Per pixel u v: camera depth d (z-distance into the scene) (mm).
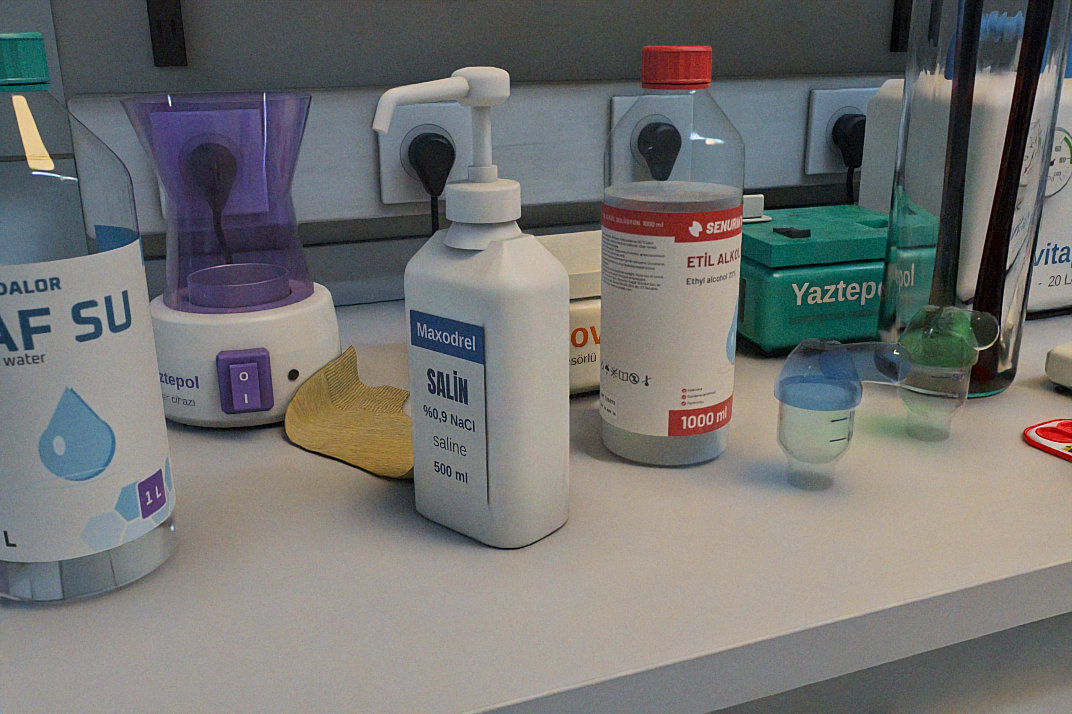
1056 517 515
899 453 595
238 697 381
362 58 887
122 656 407
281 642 415
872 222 822
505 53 933
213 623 429
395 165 850
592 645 411
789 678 427
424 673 394
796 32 1039
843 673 439
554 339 471
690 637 416
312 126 825
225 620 431
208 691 385
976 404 671
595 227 1004
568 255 704
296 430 628
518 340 454
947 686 514
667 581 458
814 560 475
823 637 428
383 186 852
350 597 448
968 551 482
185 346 620
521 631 421
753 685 421
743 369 746
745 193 1072
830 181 1029
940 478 561
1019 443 607
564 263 680
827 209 867
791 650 423
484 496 481
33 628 427
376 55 891
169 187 790
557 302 467
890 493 543
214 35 838
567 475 504
